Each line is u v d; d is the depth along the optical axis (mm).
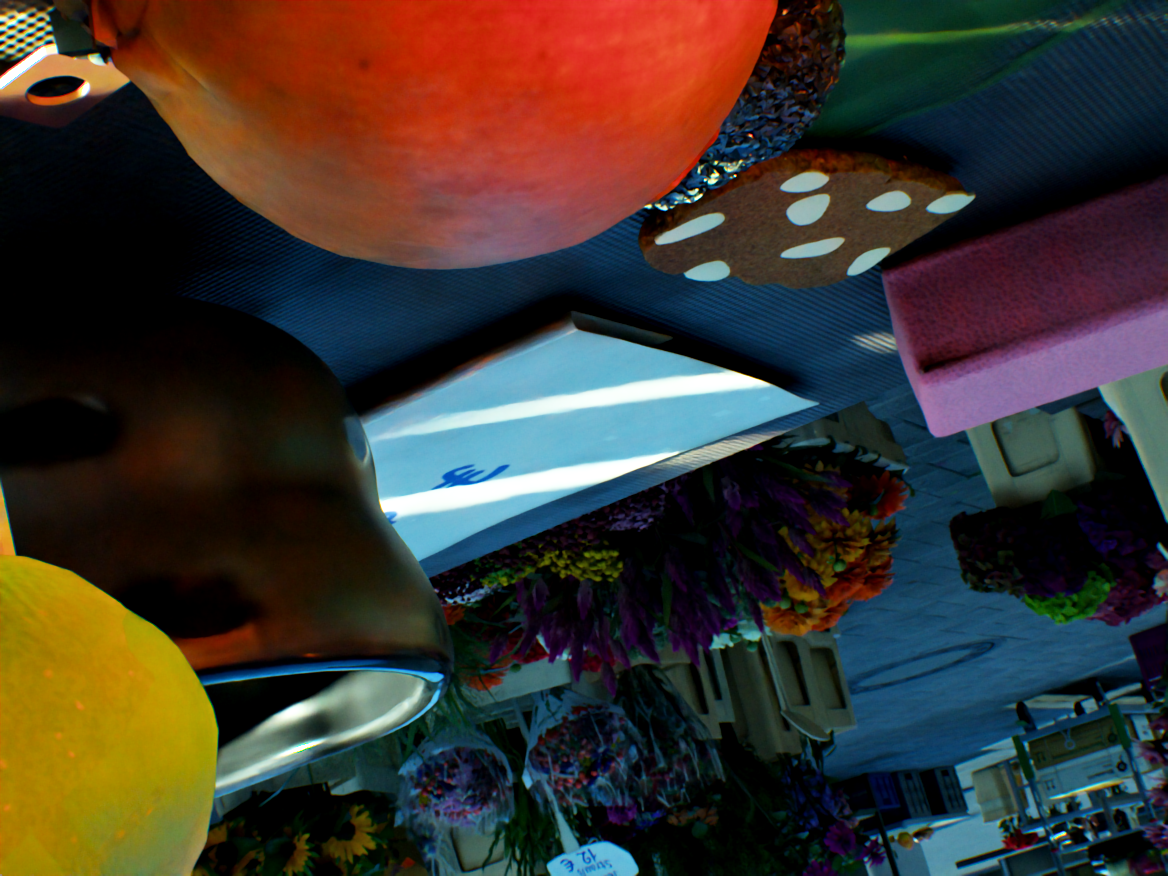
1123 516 3794
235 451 340
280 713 419
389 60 179
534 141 186
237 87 187
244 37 182
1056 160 454
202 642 318
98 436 330
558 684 4209
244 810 4132
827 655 6381
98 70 289
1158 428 2326
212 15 183
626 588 2333
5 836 85
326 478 355
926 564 5887
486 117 183
